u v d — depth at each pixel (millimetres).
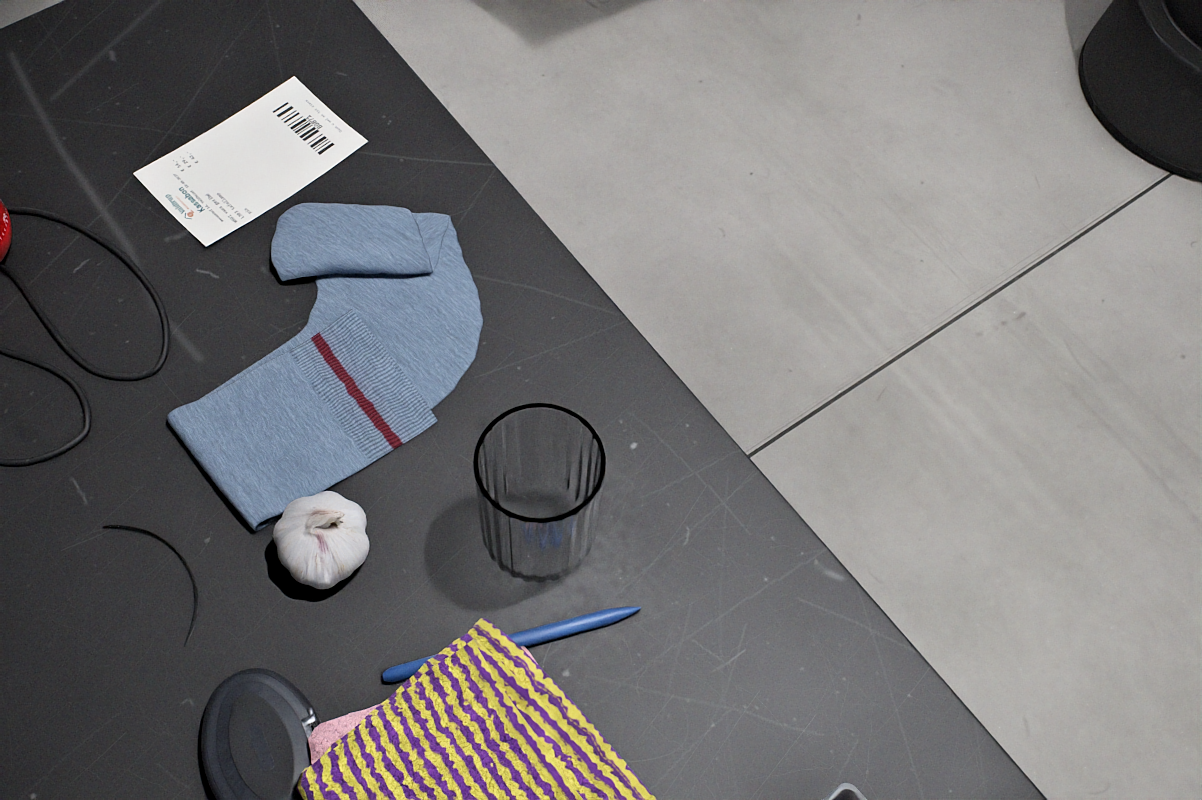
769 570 667
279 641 638
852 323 1849
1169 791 1520
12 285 740
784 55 2118
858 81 2094
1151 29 1911
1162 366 1832
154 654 632
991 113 2069
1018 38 2160
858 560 1658
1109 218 1967
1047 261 1920
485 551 666
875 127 2044
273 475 679
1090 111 2081
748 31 2143
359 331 722
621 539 673
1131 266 1921
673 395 719
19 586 647
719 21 2153
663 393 720
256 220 771
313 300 743
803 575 667
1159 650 1612
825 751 620
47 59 831
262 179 787
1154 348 1847
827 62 2114
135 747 608
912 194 1977
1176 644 1617
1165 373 1826
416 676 603
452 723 586
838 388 1791
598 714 625
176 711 618
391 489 682
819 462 1730
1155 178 2013
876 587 1640
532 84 2064
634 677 635
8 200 771
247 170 790
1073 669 1595
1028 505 1709
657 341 1820
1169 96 1928
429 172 795
